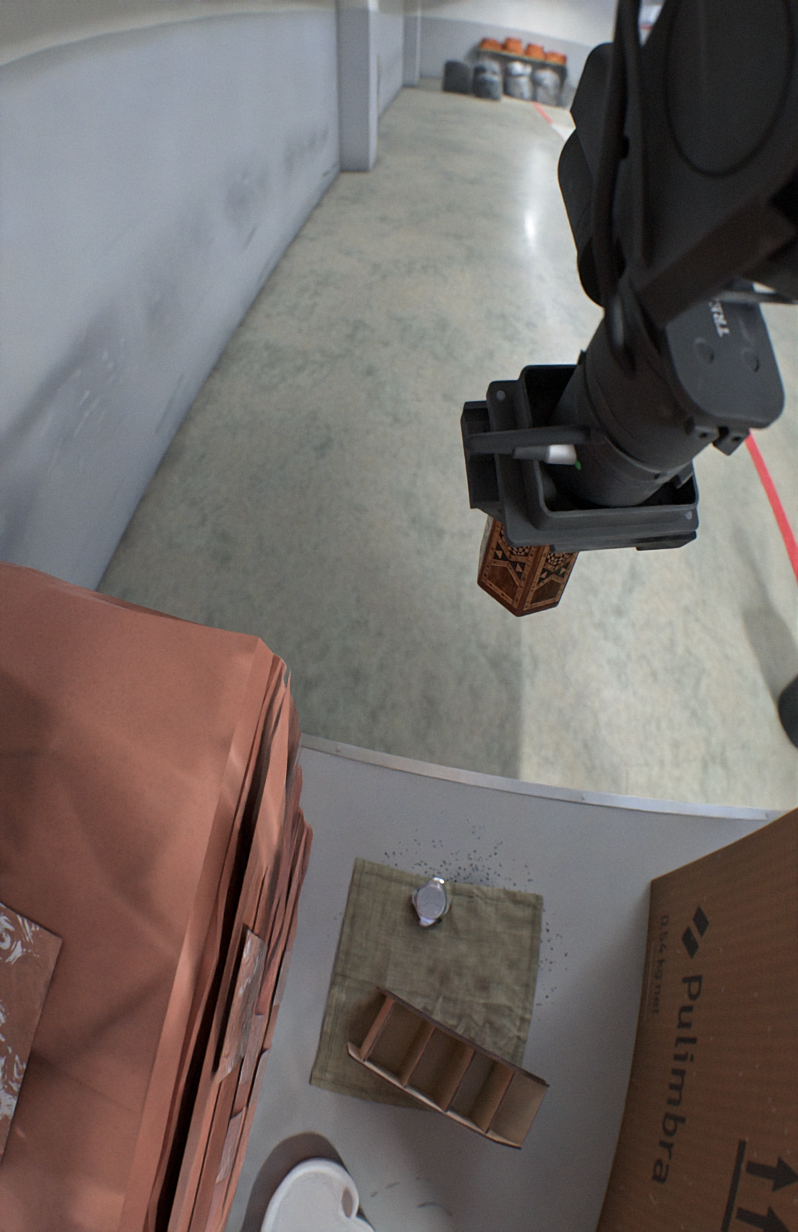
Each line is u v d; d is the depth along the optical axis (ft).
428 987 1.343
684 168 0.233
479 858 1.559
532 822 1.604
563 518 0.631
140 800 0.679
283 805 0.837
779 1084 0.515
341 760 1.785
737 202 0.191
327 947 1.441
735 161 0.183
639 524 0.658
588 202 0.460
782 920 0.730
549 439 0.570
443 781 1.717
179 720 0.742
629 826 1.544
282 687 0.911
